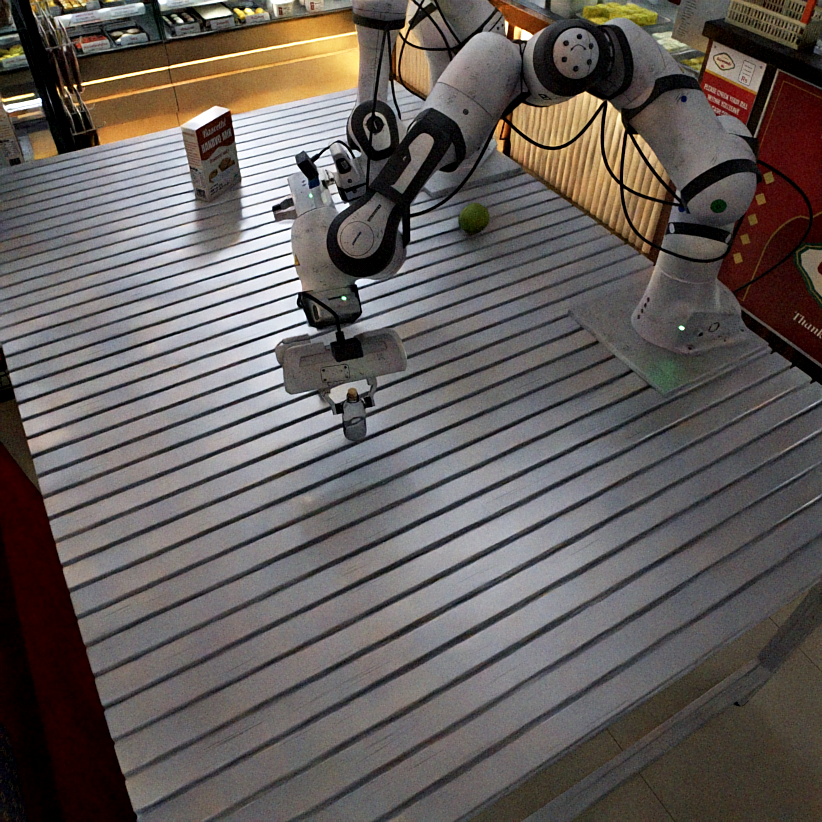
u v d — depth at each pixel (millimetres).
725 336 1366
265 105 4193
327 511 1098
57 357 1344
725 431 1226
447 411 1250
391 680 915
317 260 1102
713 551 1056
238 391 1277
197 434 1204
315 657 934
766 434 1239
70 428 1209
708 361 1329
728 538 1072
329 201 1341
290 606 985
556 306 1462
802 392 1297
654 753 1505
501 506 1109
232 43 3806
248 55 3923
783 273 2294
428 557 1043
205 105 3948
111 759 1386
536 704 894
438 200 1750
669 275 1275
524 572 1028
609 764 1489
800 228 2182
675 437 1215
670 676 921
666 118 1082
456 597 999
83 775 1114
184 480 1135
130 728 865
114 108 3715
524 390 1289
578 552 1053
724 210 1078
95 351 1347
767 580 1022
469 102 1035
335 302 1068
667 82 1056
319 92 4311
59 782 1004
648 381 1300
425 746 868
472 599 997
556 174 3386
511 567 1033
